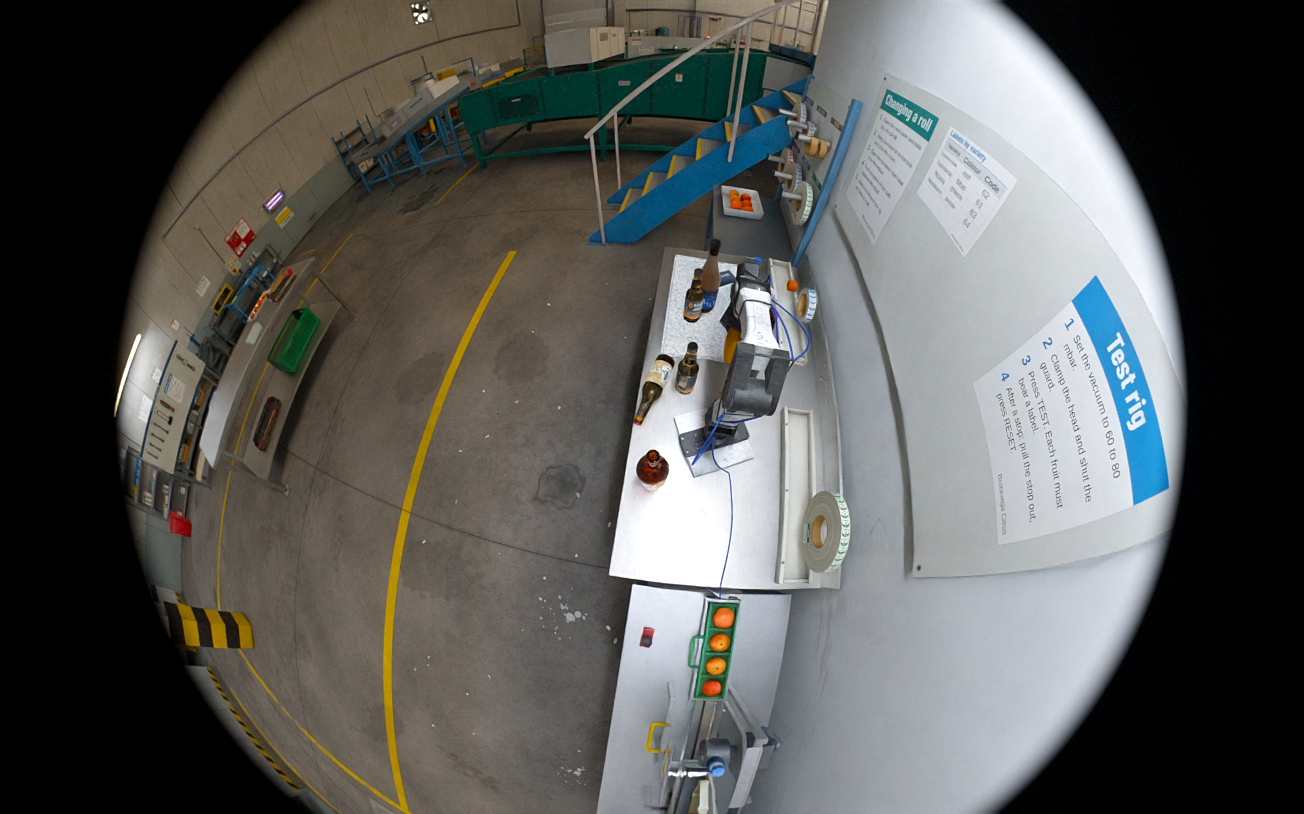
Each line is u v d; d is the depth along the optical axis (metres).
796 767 0.454
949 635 0.284
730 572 0.766
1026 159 0.139
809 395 0.986
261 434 1.436
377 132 4.342
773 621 0.815
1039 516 0.187
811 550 0.676
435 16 3.027
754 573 0.763
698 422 0.927
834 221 0.930
